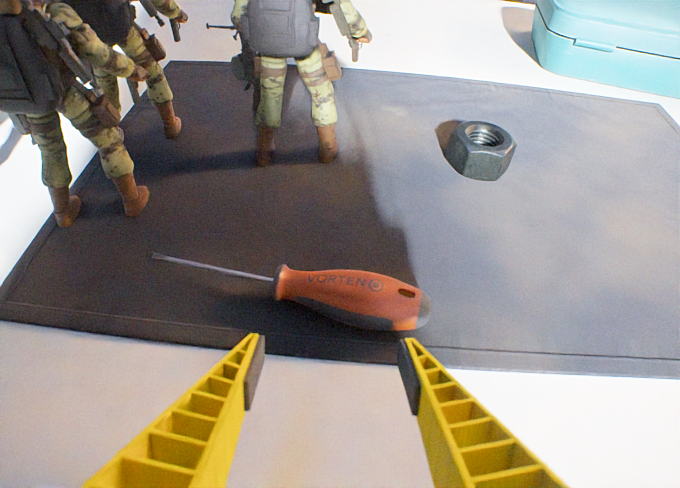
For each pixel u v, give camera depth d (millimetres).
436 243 264
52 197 250
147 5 244
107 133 235
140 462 85
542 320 227
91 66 283
